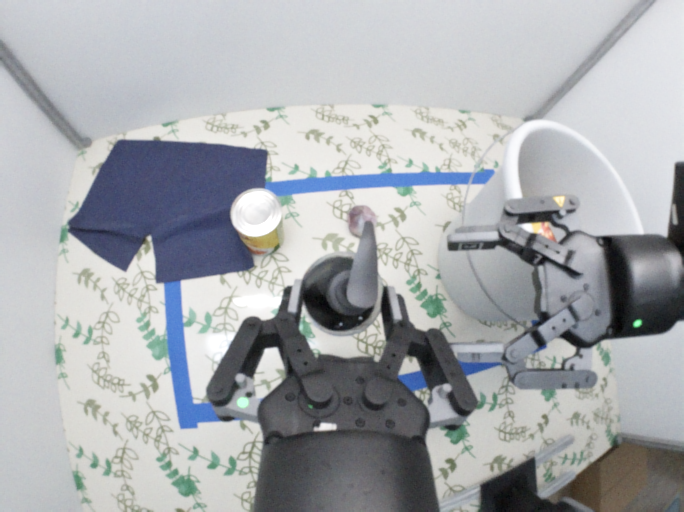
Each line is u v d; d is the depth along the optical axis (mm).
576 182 396
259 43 415
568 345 547
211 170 515
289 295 194
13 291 288
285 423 114
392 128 617
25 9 181
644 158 429
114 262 435
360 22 409
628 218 333
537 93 619
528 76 558
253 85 507
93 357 384
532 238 175
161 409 388
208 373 421
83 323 395
